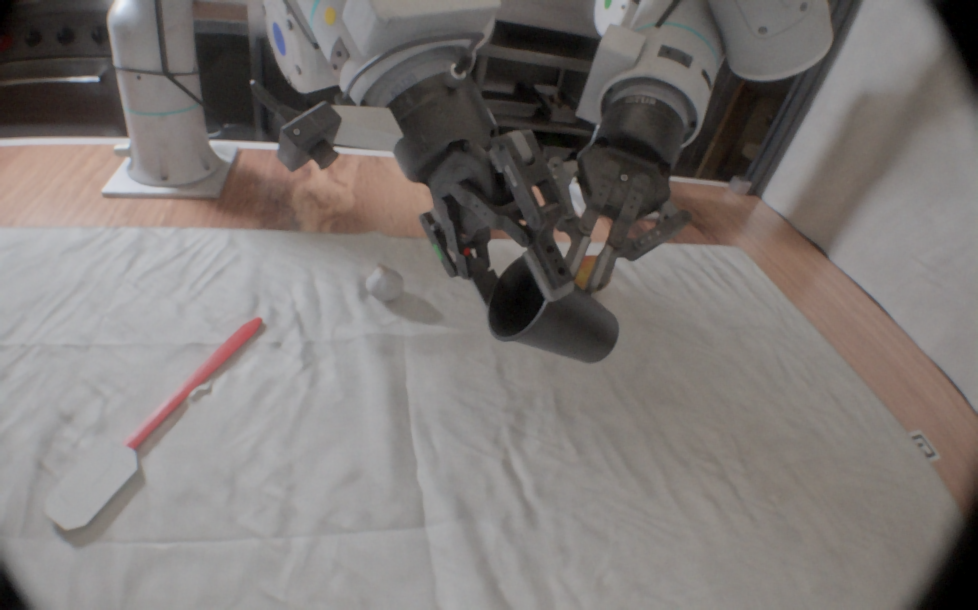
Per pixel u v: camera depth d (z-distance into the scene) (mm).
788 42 377
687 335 712
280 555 386
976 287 713
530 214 278
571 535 447
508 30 1822
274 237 715
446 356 595
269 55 1301
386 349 576
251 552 382
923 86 796
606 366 633
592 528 456
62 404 441
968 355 732
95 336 514
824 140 1039
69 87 1241
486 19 308
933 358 797
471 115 304
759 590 428
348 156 963
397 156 323
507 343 628
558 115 1876
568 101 2025
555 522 455
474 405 545
